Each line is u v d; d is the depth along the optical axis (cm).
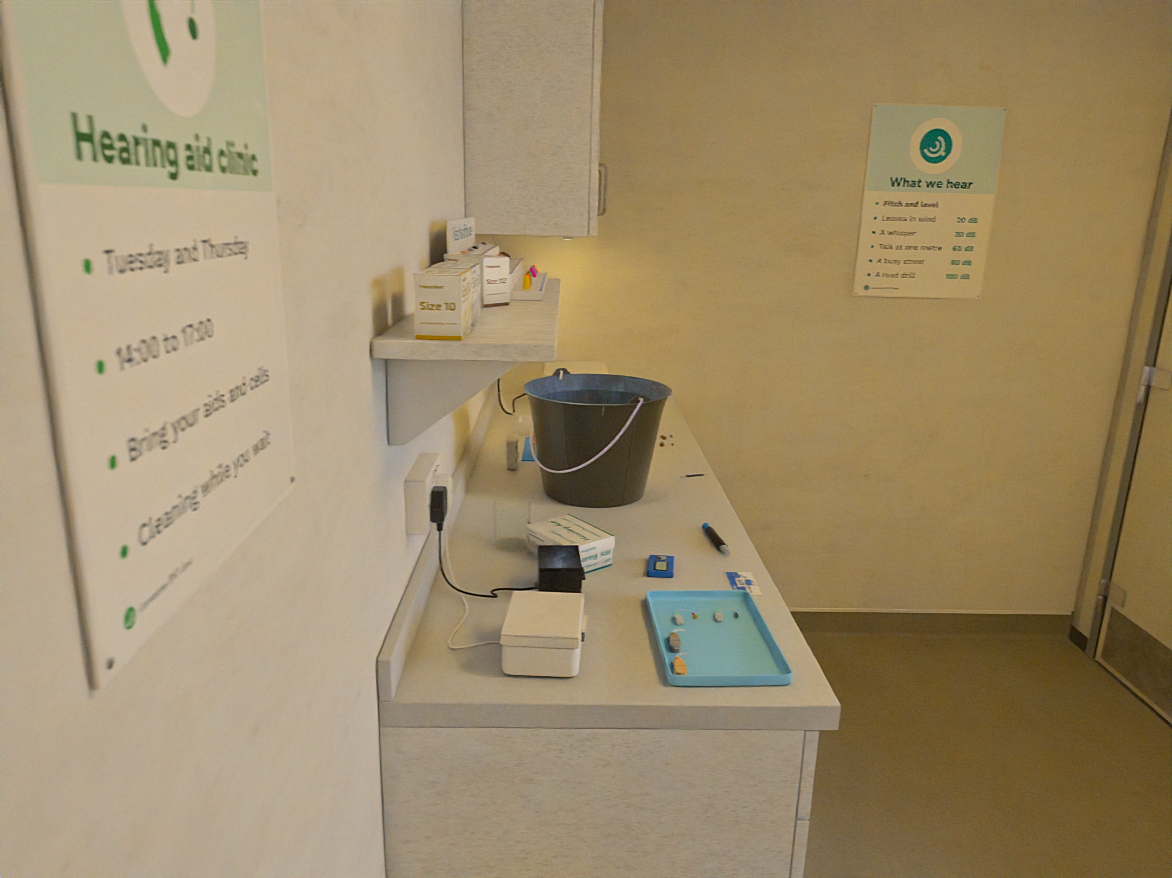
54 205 37.1
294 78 71.3
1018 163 270.5
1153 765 243.8
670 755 111.5
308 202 75.8
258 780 65.7
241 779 62.2
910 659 298.2
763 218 273.2
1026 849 210.2
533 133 187.8
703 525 168.0
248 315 60.2
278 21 67.2
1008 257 278.3
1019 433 294.5
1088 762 244.4
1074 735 256.9
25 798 36.9
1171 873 203.7
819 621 311.7
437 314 100.7
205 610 55.3
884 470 296.9
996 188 271.8
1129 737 256.6
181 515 50.1
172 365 48.6
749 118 265.0
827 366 286.6
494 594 138.0
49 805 38.6
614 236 273.6
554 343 101.3
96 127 40.3
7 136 34.9
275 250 65.6
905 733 255.8
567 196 191.5
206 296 53.1
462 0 181.9
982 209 273.4
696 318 281.2
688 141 266.4
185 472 50.6
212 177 53.7
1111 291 282.1
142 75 44.6
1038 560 307.5
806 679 116.0
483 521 170.2
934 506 301.0
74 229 38.7
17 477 35.9
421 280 99.7
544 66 184.2
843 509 300.5
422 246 136.7
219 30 54.3
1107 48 262.1
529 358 101.1
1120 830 217.6
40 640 37.7
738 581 145.5
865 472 297.0
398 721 109.1
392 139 111.7
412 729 109.5
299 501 74.8
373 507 104.3
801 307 281.1
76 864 40.9
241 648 61.7
